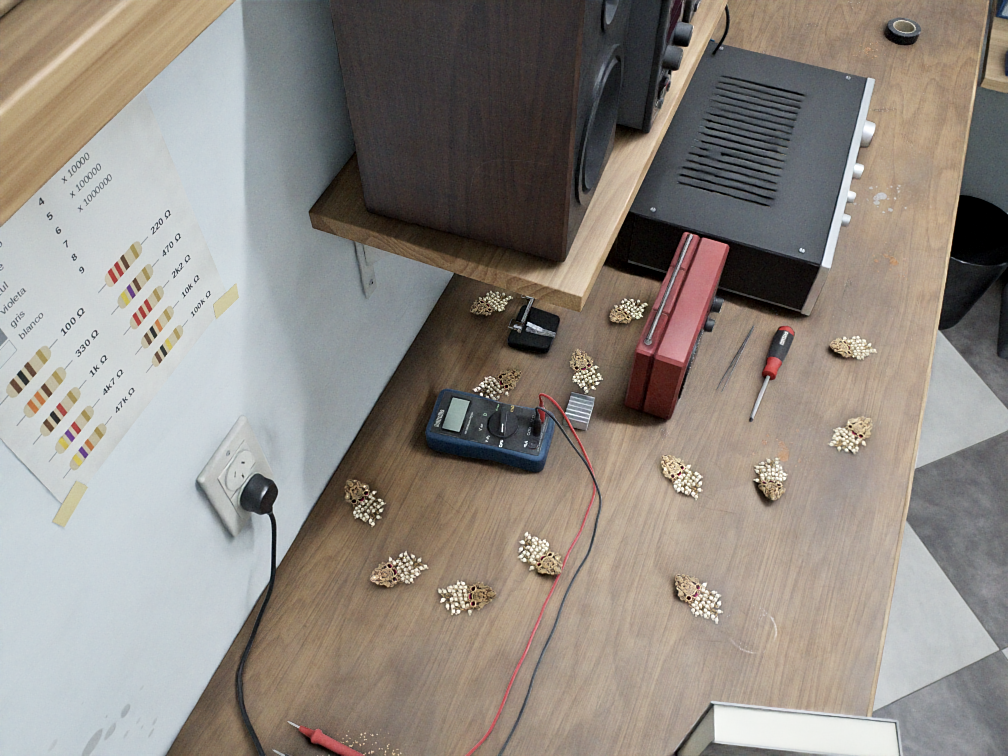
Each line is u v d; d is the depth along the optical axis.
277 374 0.846
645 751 0.875
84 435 0.603
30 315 0.520
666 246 1.182
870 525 1.016
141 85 0.215
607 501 1.036
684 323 1.031
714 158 1.223
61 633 0.652
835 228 1.140
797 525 1.016
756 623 0.950
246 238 0.718
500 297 1.215
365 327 1.013
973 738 1.725
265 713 0.897
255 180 0.703
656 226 1.160
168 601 0.787
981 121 2.119
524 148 0.662
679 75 0.909
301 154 0.756
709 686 0.911
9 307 0.503
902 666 1.809
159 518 0.730
